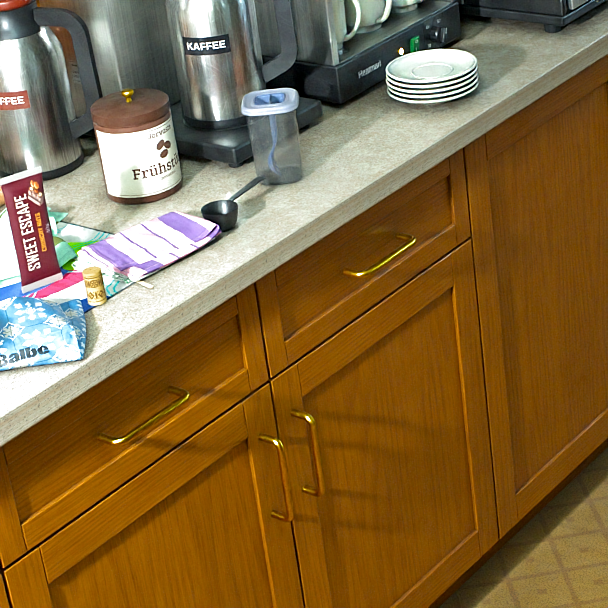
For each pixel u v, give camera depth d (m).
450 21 2.967
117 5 2.636
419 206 2.678
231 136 2.625
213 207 2.438
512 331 2.969
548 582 3.105
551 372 3.103
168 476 2.321
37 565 2.156
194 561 2.407
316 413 2.568
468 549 2.978
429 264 2.719
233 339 2.384
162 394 2.289
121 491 2.253
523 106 2.803
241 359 2.406
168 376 2.292
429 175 2.673
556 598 3.061
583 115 3.022
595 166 3.089
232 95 2.631
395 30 2.870
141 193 2.525
